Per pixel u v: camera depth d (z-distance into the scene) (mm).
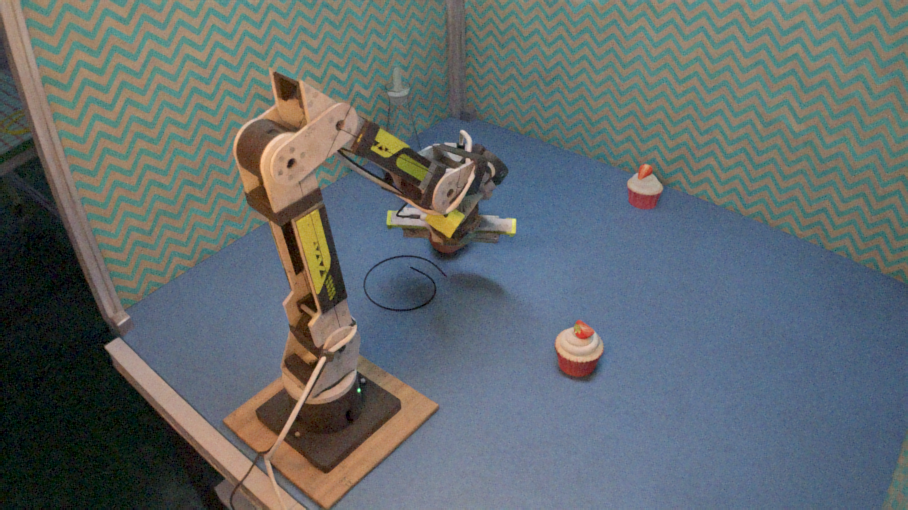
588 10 1255
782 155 1141
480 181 862
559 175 1383
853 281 1092
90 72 887
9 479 1672
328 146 666
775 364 953
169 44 974
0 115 1786
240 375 974
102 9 861
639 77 1260
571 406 913
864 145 1025
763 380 930
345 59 1279
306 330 812
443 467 843
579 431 879
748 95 1129
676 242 1195
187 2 967
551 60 1373
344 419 856
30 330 2172
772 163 1163
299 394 823
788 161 1139
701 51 1147
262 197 678
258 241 1235
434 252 1192
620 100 1315
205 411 920
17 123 1722
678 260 1154
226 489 1424
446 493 812
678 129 1261
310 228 695
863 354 955
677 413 894
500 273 1142
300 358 843
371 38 1309
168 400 939
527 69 1425
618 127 1350
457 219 874
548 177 1377
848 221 1111
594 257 1168
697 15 1116
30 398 1921
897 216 1040
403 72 1422
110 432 1825
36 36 797
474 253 1187
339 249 1208
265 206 669
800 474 799
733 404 899
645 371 957
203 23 1006
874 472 786
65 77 858
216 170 1144
